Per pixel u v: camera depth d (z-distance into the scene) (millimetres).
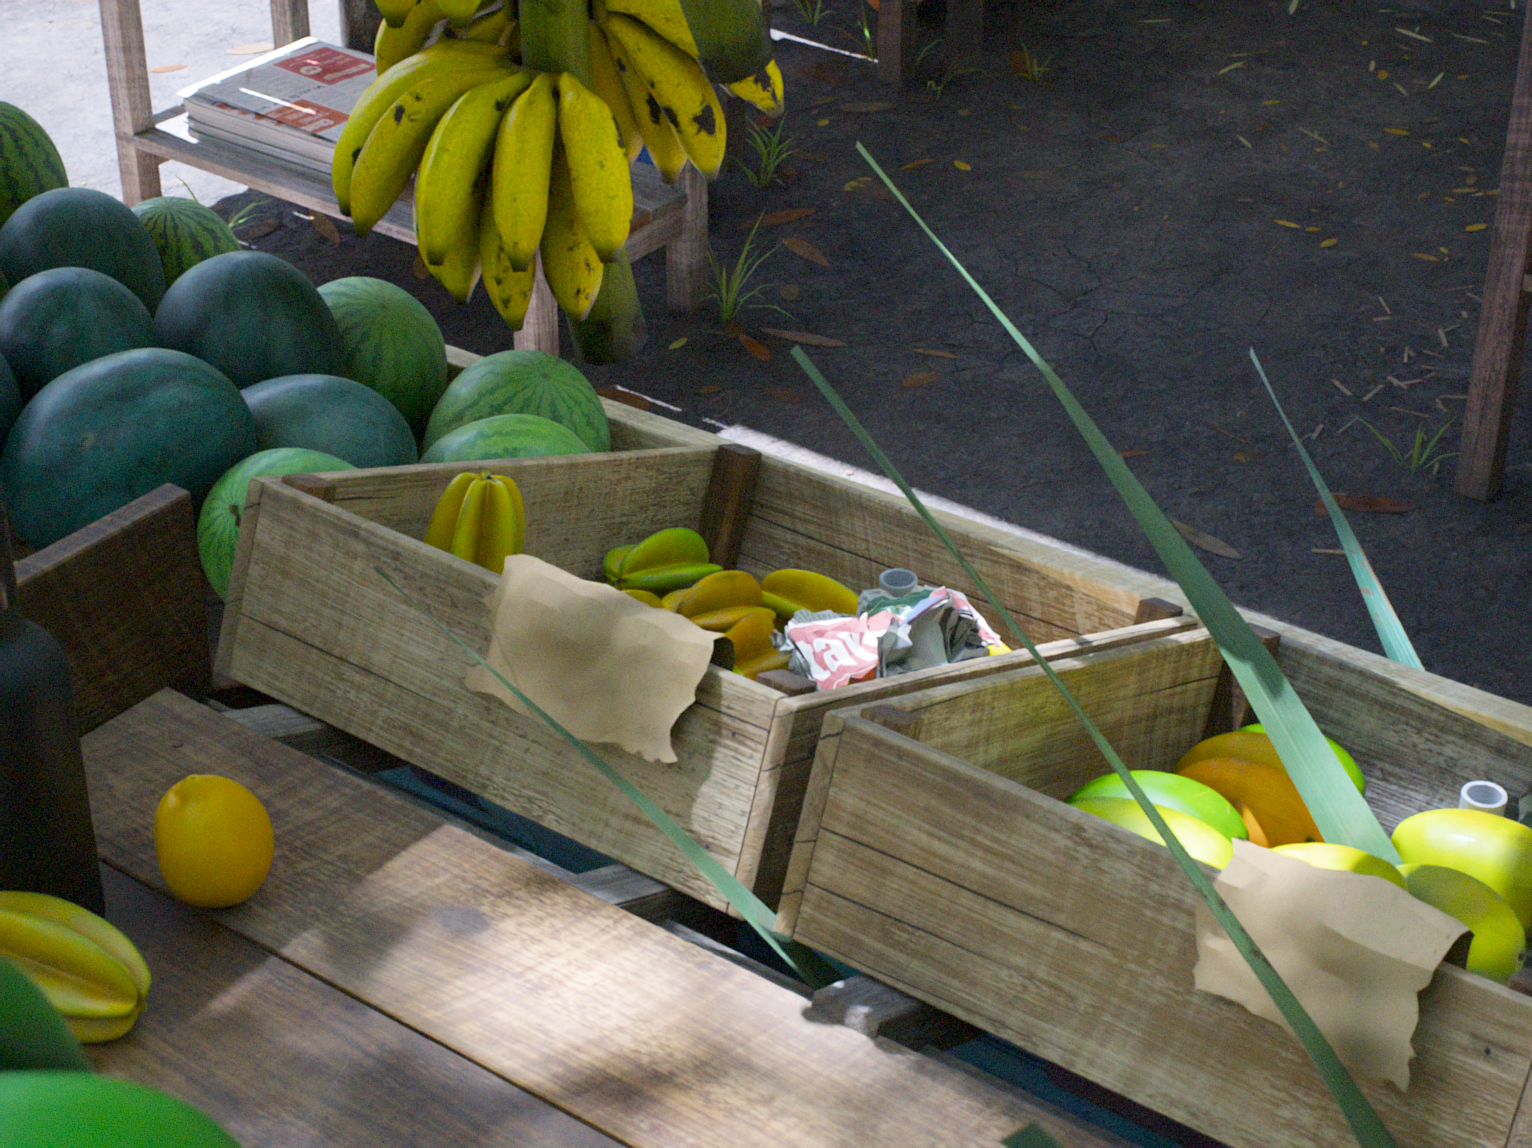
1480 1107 1249
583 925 1460
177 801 1432
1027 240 4380
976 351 4052
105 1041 1370
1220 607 1604
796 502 2039
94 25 5174
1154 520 1626
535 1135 1325
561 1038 1384
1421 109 4850
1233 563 3548
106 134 4730
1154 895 1331
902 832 1408
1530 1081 1234
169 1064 1366
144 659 1640
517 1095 1349
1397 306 4185
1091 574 1909
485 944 1446
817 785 1433
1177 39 5135
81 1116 420
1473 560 3557
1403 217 4461
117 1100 428
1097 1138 1325
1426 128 4777
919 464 3765
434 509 1762
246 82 4209
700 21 1324
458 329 4106
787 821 1487
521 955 1439
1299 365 4018
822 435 3833
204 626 1673
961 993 1395
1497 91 4923
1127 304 4187
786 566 2048
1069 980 1361
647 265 4296
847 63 5025
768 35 1345
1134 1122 2233
